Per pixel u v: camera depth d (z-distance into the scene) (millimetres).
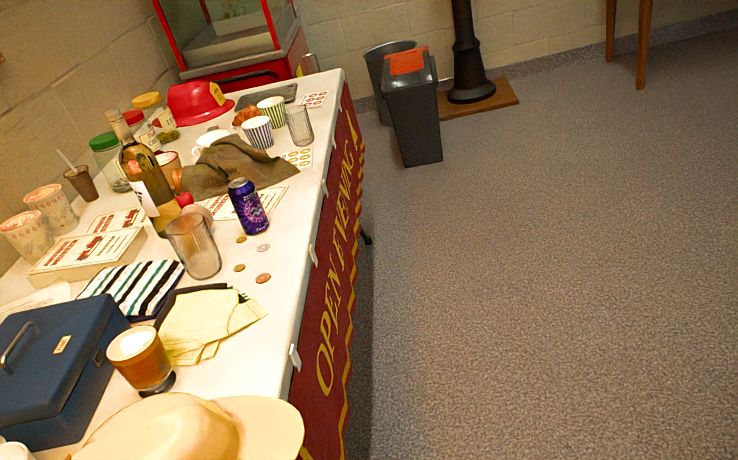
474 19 3449
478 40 3328
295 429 764
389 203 2713
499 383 1680
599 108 3005
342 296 1355
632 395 1550
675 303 1783
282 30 2459
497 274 2091
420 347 1875
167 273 1147
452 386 1710
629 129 2746
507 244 2227
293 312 985
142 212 1468
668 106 2840
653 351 1653
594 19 3434
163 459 659
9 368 866
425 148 2893
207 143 1683
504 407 1608
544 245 2167
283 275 1084
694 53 3273
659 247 2010
